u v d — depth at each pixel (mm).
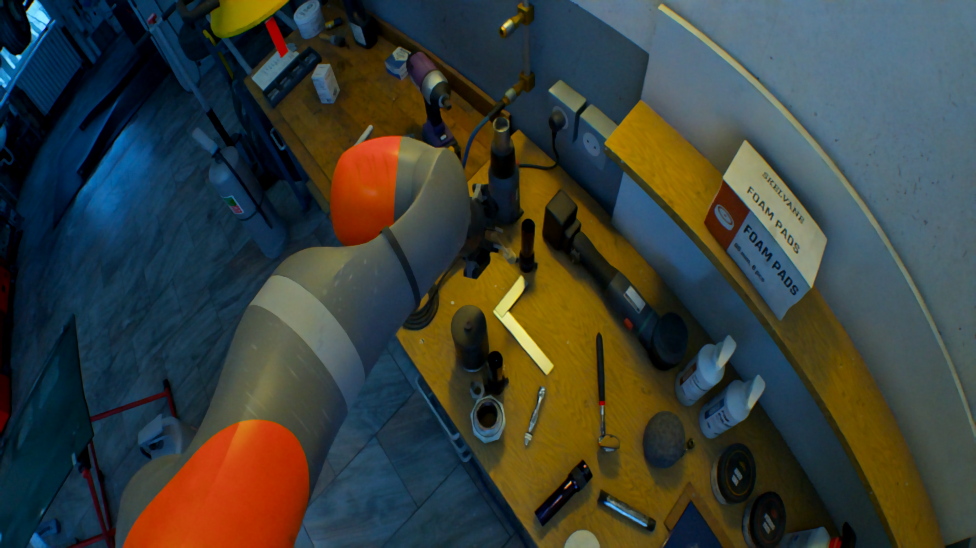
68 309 2931
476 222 595
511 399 852
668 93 565
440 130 1117
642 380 785
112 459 2197
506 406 849
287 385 319
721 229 489
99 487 2152
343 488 1787
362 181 441
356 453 1830
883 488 279
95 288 2867
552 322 885
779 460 620
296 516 296
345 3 1360
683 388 711
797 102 356
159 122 3459
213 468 257
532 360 868
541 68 877
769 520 551
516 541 1528
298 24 1580
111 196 3294
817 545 426
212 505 242
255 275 2354
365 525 1705
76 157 4019
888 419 306
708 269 681
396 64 1331
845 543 348
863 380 349
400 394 1875
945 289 166
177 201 2864
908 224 222
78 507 2147
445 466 1711
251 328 340
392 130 1281
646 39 571
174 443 1375
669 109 582
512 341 895
